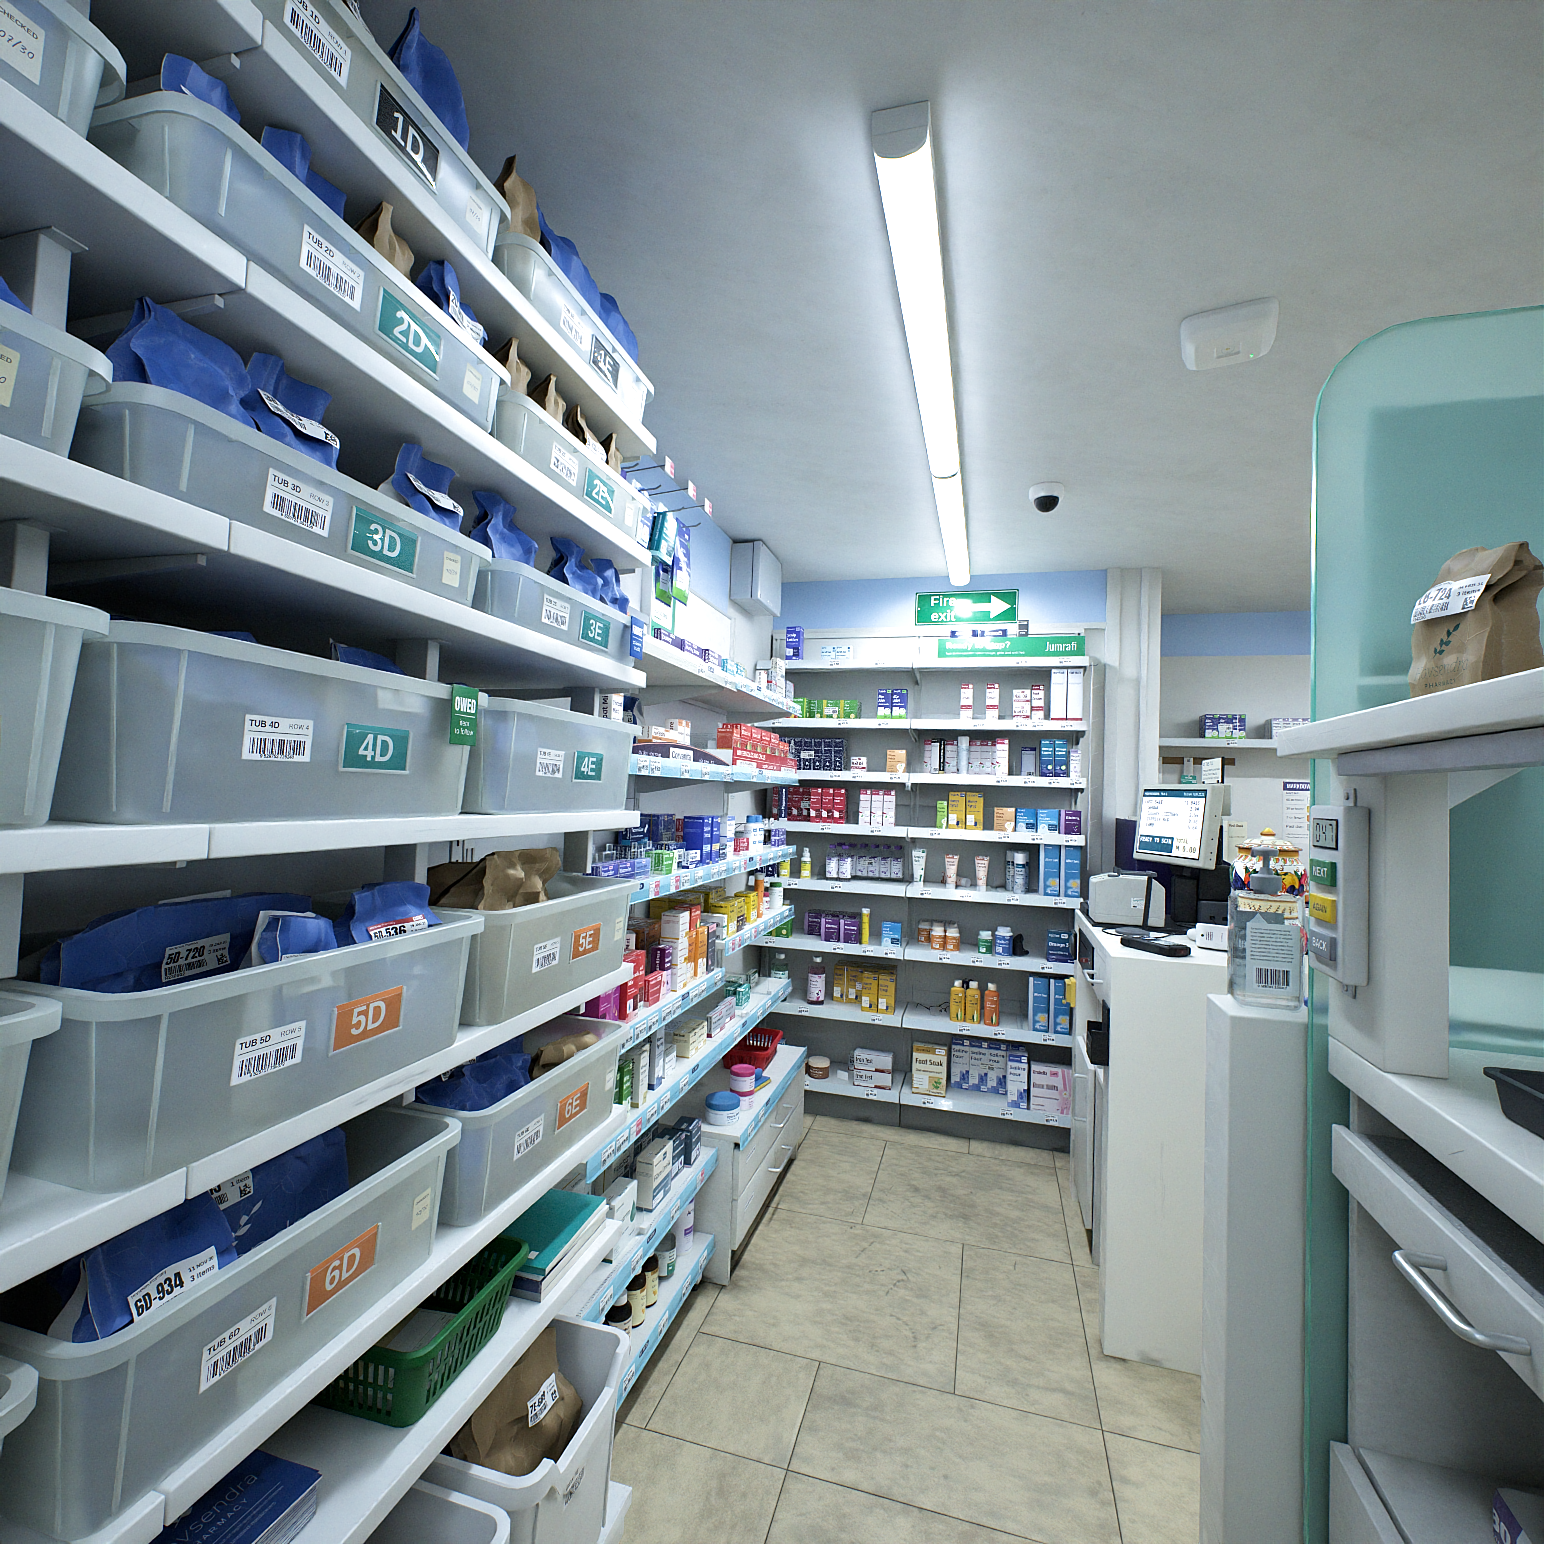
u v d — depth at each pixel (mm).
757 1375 1773
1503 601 672
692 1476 1506
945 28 995
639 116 1142
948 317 1592
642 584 2222
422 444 926
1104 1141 1950
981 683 3343
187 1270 648
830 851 3488
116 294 655
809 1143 2958
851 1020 3159
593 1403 1278
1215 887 2415
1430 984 694
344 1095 763
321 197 776
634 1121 1599
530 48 1043
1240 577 3300
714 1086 2444
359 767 773
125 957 680
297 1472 796
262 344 723
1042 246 1379
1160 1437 1640
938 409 1831
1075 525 2756
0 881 566
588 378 1179
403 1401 902
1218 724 3732
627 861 1574
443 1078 1149
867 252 1411
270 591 764
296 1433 899
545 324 1065
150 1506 593
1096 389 1847
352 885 1242
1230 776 3851
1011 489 2459
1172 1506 1479
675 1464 1531
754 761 2369
